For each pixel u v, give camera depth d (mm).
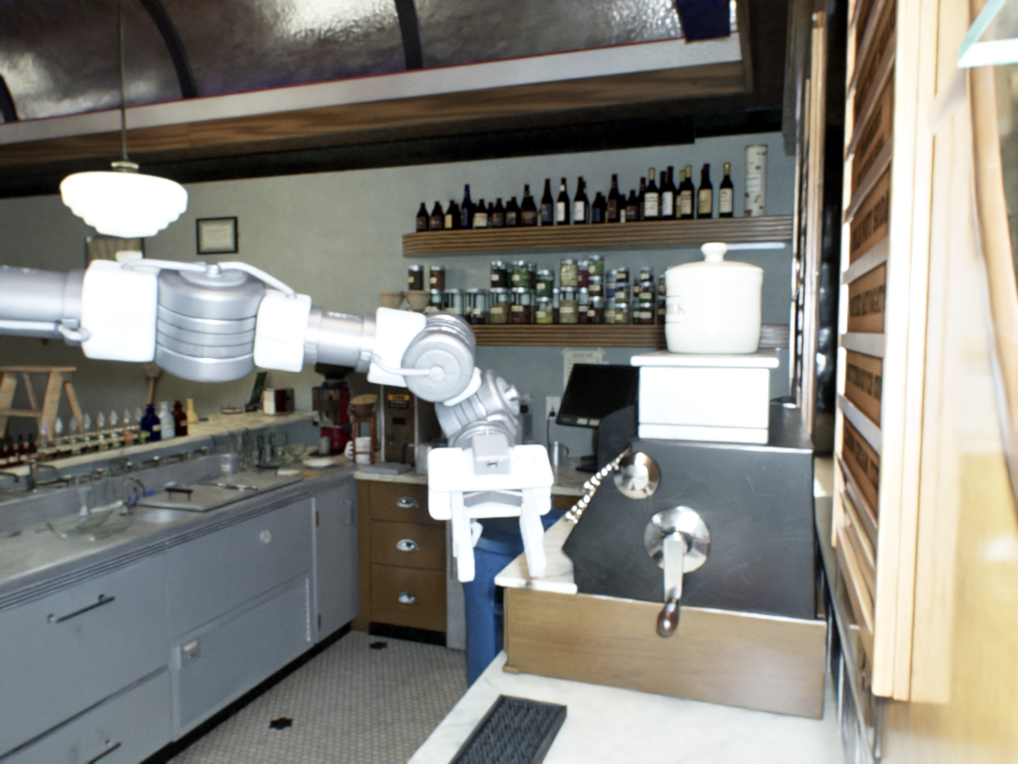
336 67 3647
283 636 2938
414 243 3707
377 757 2491
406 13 3407
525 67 3278
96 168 4449
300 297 734
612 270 3525
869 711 526
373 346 734
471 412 769
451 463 691
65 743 2009
